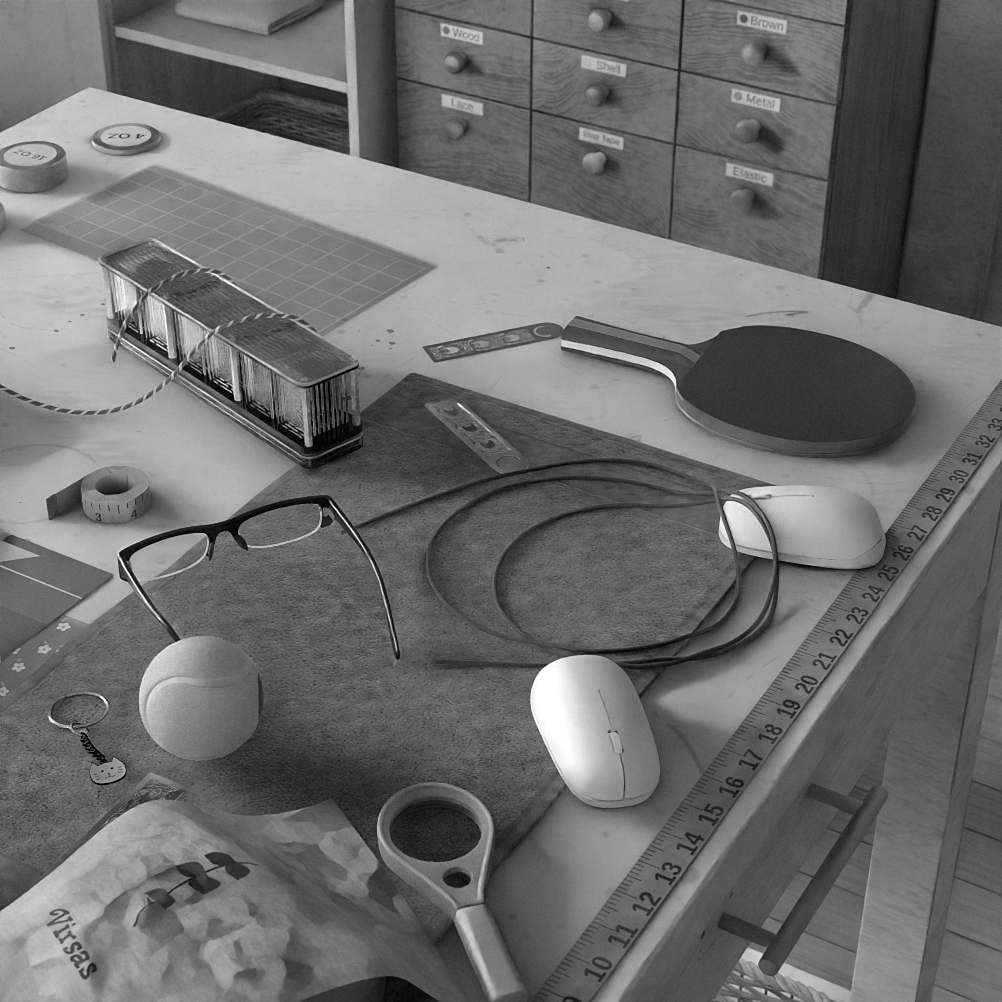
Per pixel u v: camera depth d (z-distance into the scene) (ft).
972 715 5.384
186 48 10.725
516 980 3.140
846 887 7.493
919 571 4.132
